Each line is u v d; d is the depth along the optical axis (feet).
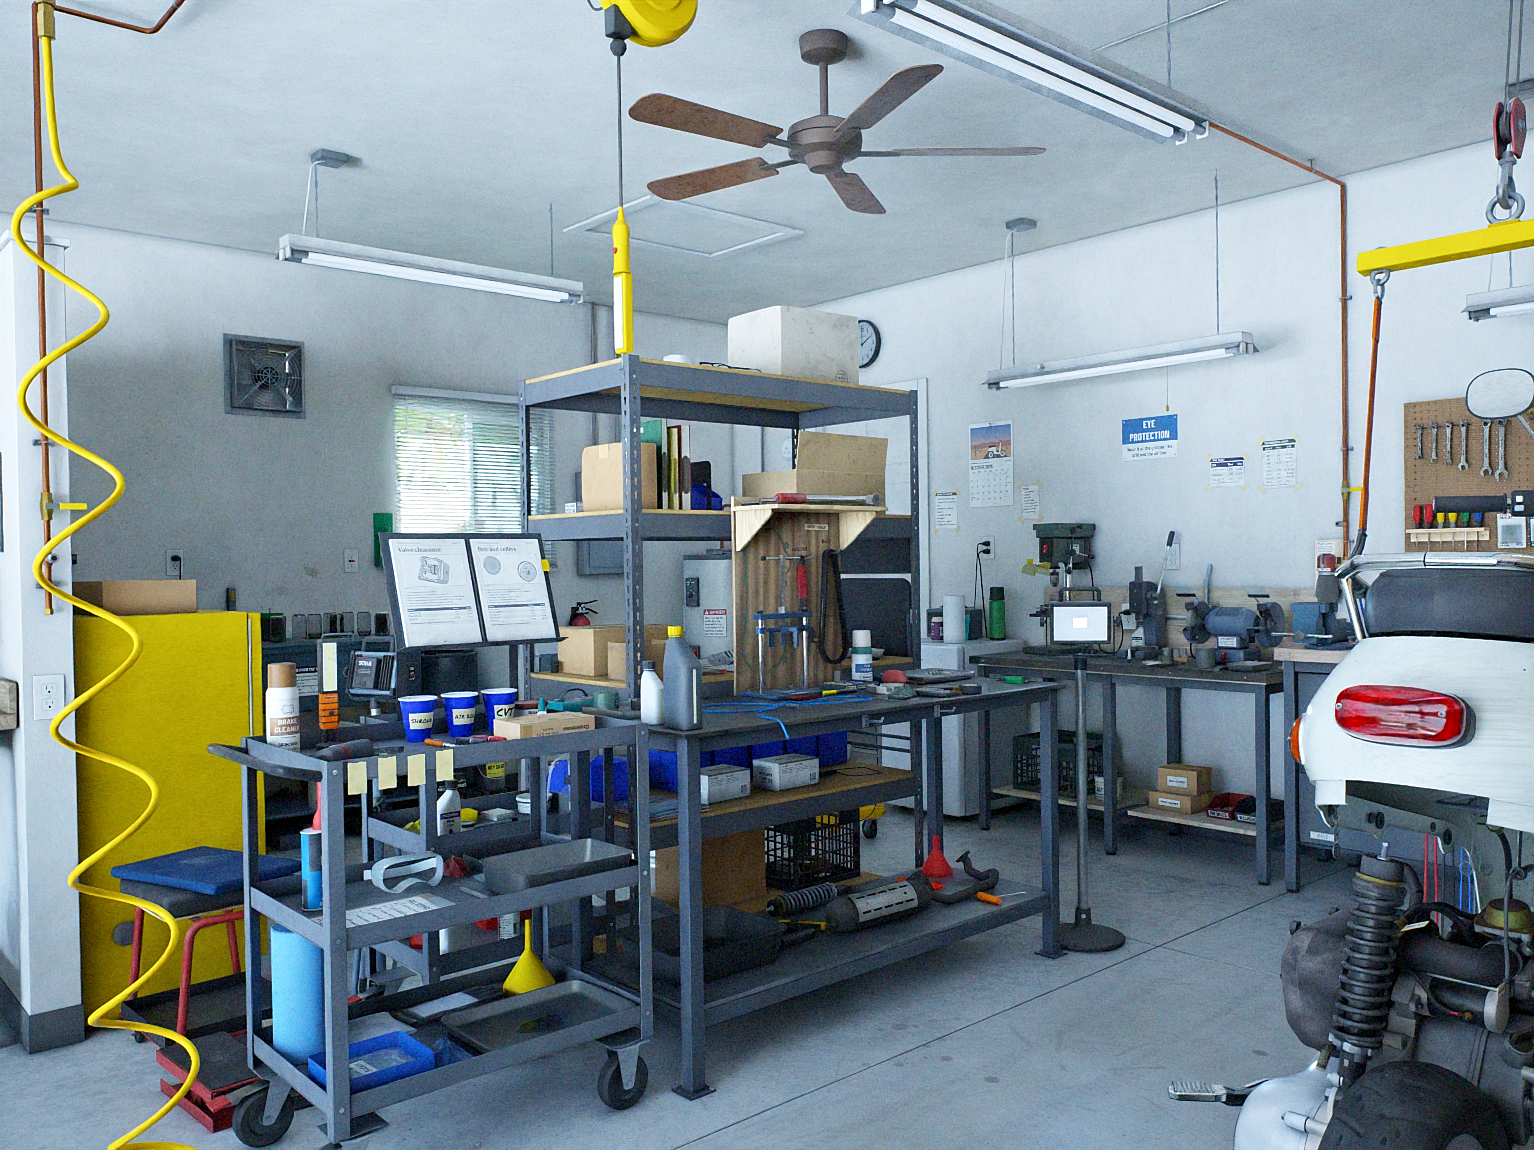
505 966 9.961
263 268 18.836
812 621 12.292
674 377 11.483
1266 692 14.816
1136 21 11.134
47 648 10.302
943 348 20.893
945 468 20.914
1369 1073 4.890
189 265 18.116
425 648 9.026
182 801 11.172
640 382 11.220
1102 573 18.616
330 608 19.542
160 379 17.850
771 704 10.772
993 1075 9.513
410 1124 8.824
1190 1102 8.992
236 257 18.567
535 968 9.675
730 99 12.865
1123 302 18.247
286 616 19.075
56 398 10.346
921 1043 10.162
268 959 12.602
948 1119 8.777
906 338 21.526
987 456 20.213
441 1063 8.223
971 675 13.038
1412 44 11.728
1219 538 17.172
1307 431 16.203
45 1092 9.459
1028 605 19.666
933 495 21.126
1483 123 13.924
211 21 10.855
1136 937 12.903
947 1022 10.614
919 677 12.542
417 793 18.544
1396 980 5.586
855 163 15.000
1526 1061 5.181
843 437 13.143
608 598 23.122
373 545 20.021
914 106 13.141
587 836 10.403
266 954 11.687
